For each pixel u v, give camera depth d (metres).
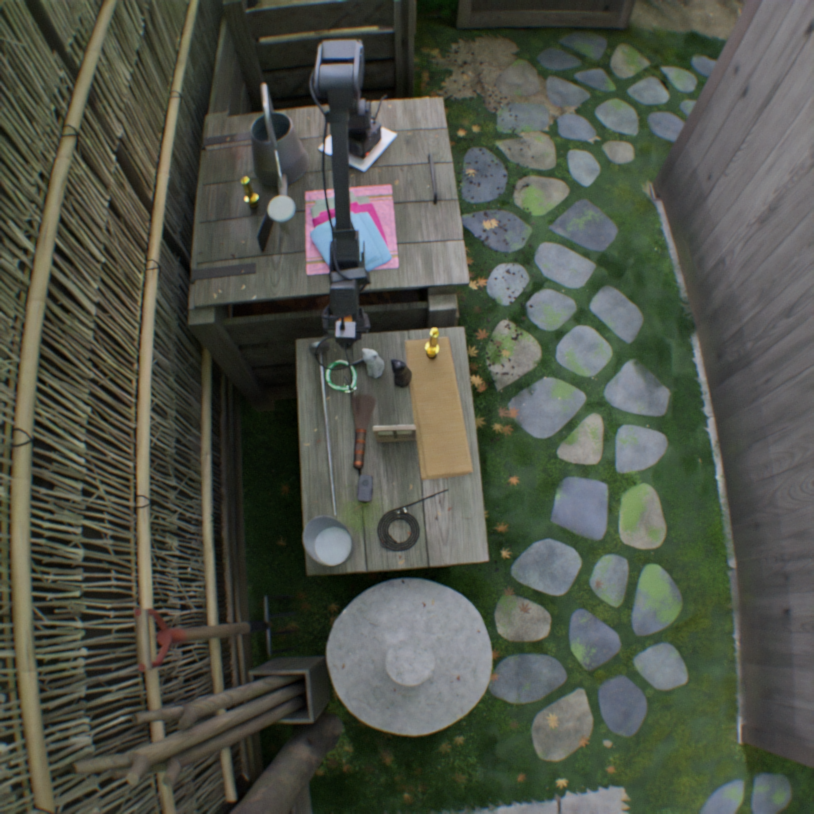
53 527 1.017
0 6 0.748
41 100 1.000
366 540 1.511
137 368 1.523
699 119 2.109
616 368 2.433
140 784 1.178
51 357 1.064
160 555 1.559
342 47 1.186
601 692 2.098
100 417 1.300
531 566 2.228
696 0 3.093
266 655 2.133
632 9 2.806
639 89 2.841
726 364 2.186
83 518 1.169
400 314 1.721
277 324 1.713
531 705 2.091
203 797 1.509
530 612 2.183
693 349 2.459
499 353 2.446
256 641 2.145
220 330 1.658
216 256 1.628
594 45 2.925
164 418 1.720
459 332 1.654
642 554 2.237
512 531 2.264
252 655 2.135
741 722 2.035
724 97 1.891
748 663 2.024
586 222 2.611
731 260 2.061
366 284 1.475
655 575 2.214
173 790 1.332
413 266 1.618
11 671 0.800
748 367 2.026
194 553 1.863
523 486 2.309
